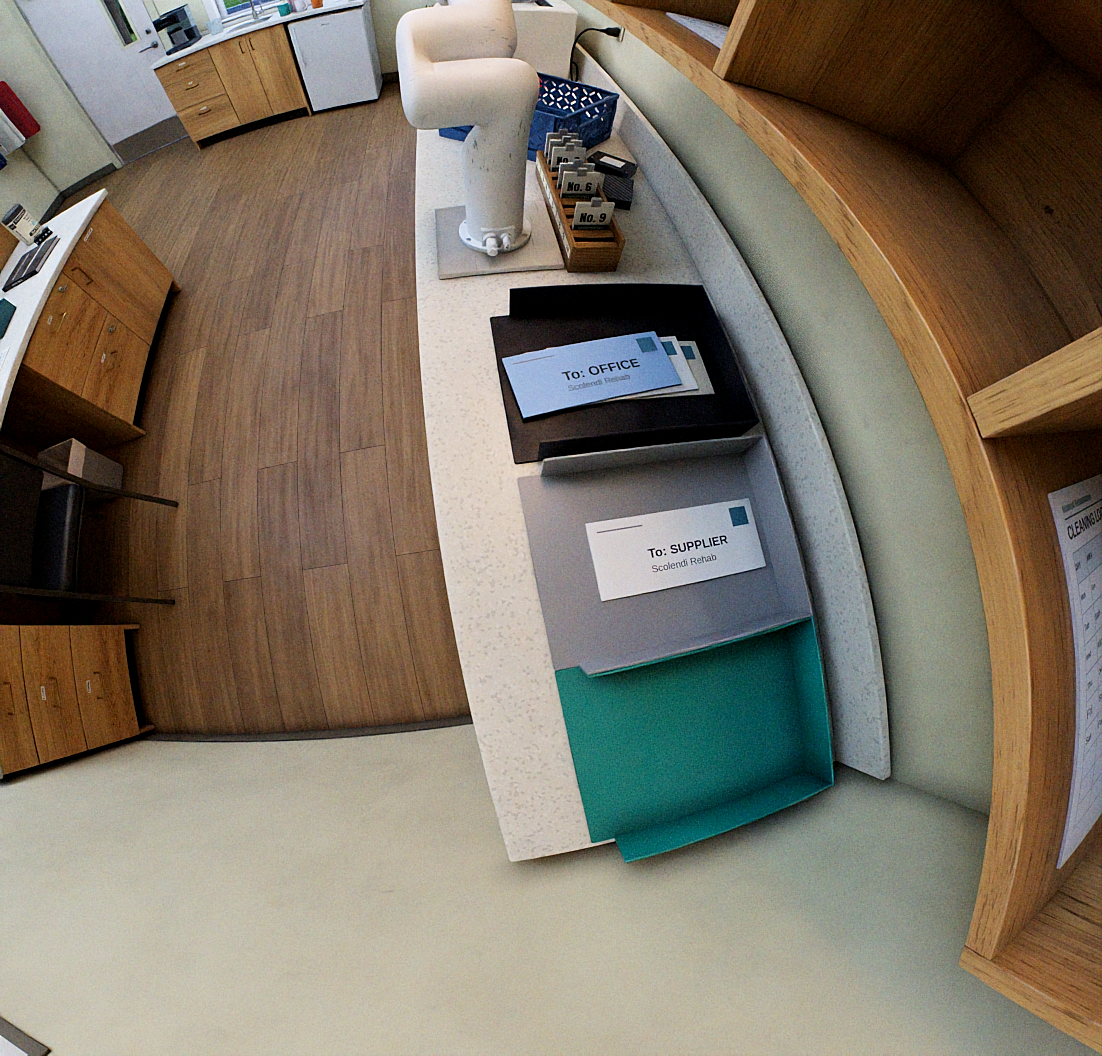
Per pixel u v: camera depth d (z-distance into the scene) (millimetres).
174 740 1015
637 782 454
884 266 130
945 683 344
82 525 1197
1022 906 72
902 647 412
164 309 1425
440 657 1302
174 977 152
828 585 497
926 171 179
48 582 748
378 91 1928
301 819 572
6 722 477
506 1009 196
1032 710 92
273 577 1286
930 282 130
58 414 933
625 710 473
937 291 130
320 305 1531
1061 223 132
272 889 352
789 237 453
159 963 162
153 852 369
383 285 1581
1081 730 91
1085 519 115
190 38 925
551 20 587
